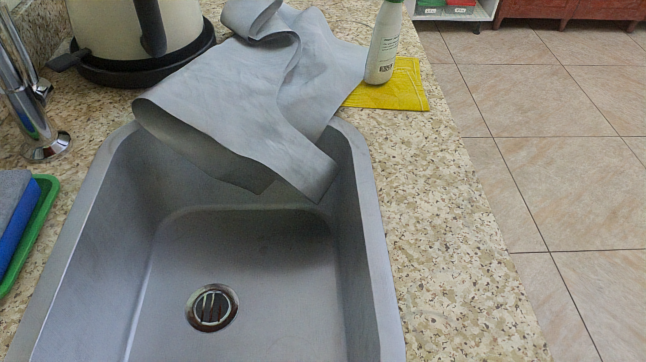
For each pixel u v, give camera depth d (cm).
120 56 48.6
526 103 205.6
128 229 45.2
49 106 47.9
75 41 54.0
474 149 180.9
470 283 33.9
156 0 40.6
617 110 204.4
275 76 49.0
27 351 28.8
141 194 48.7
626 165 177.2
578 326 126.7
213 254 50.8
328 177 47.0
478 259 35.5
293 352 43.0
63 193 39.0
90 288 36.9
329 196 53.2
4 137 44.0
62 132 43.5
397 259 35.2
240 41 57.2
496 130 190.4
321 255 51.2
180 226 53.5
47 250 34.7
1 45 34.8
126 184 45.3
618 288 136.1
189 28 51.2
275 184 53.7
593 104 207.1
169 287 47.6
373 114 48.6
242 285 48.1
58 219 36.9
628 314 129.9
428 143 45.5
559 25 257.9
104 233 39.9
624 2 243.3
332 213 54.1
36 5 51.7
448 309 32.2
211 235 52.7
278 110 47.2
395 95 51.0
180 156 49.9
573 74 225.7
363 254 36.7
